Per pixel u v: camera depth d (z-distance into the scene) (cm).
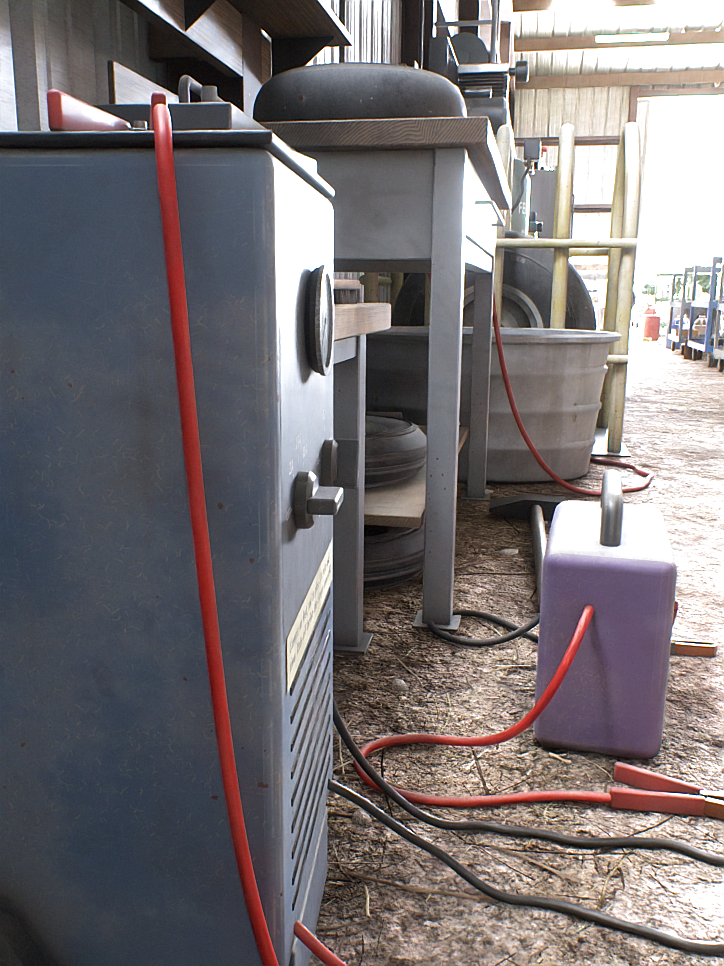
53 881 62.8
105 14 186.3
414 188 141.0
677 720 121.8
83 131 51.5
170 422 54.7
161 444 55.0
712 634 152.8
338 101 150.6
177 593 57.1
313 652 73.9
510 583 178.6
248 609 56.9
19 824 62.0
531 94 1895.1
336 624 144.3
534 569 187.8
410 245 143.0
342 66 151.4
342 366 134.9
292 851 65.2
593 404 272.8
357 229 144.1
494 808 100.6
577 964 77.3
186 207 51.8
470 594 171.8
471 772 108.1
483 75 432.2
